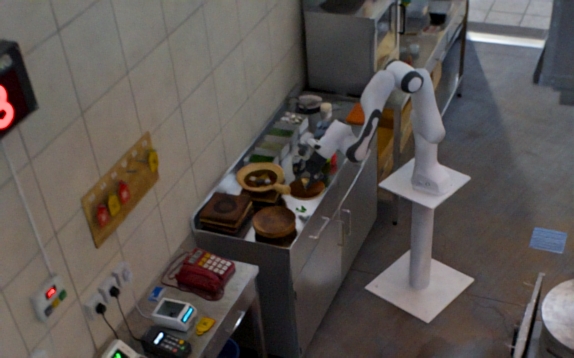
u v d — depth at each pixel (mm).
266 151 4068
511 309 4433
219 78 3660
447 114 5954
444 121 5886
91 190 2907
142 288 3424
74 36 2648
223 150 3861
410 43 4961
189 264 3480
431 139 3813
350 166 4172
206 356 3250
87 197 2890
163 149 3337
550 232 4920
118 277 3164
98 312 3060
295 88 4470
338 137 3640
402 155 5272
